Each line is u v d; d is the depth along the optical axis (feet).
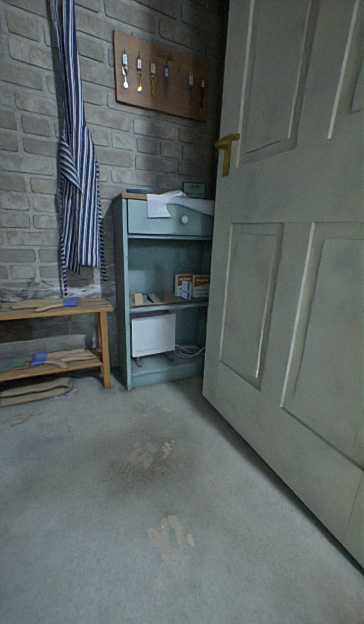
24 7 3.147
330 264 2.045
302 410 2.438
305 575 2.034
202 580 1.969
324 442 2.240
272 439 2.812
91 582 1.938
